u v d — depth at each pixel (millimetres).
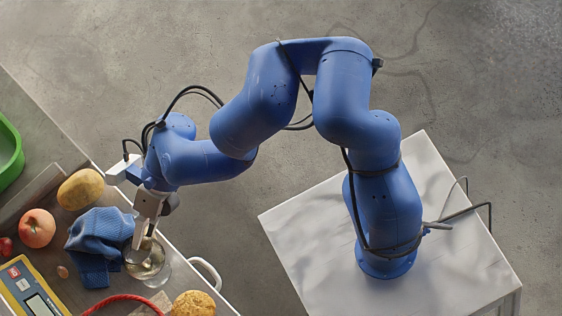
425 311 1940
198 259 2109
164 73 3216
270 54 1552
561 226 2759
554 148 2866
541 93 2951
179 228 2963
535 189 2821
